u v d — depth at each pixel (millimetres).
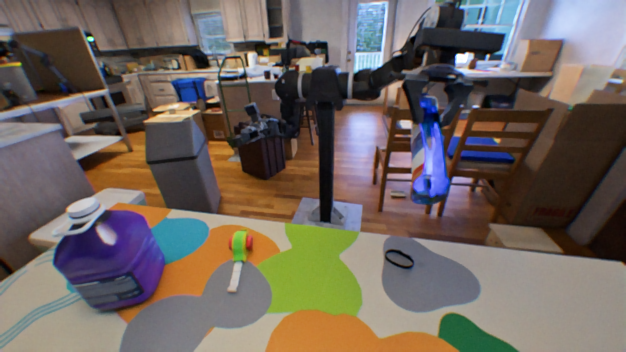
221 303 536
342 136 3517
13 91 2193
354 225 1181
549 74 3441
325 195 1109
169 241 718
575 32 3148
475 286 541
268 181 2480
